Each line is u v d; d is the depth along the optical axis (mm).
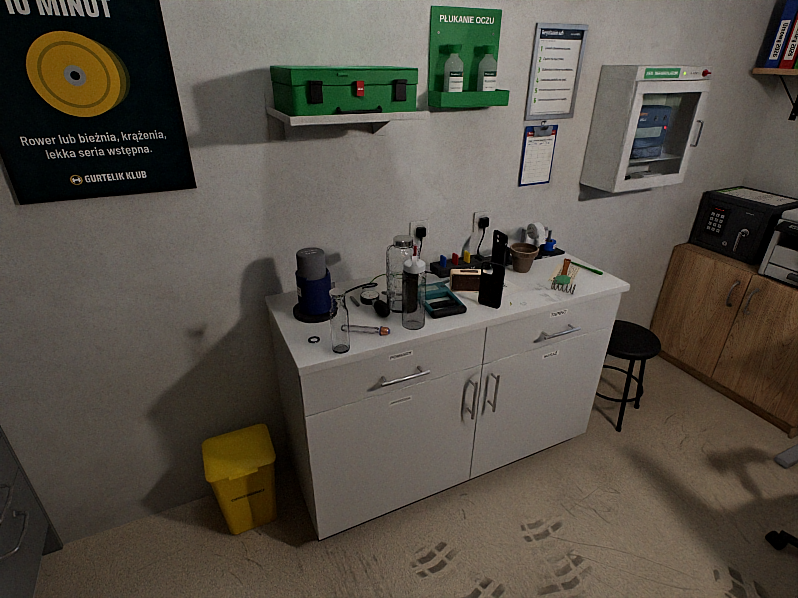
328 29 1403
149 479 1806
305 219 1628
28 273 1338
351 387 1445
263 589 1626
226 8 1272
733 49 2176
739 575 1689
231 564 1704
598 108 1943
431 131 1691
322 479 1564
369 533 1821
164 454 1787
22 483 1542
